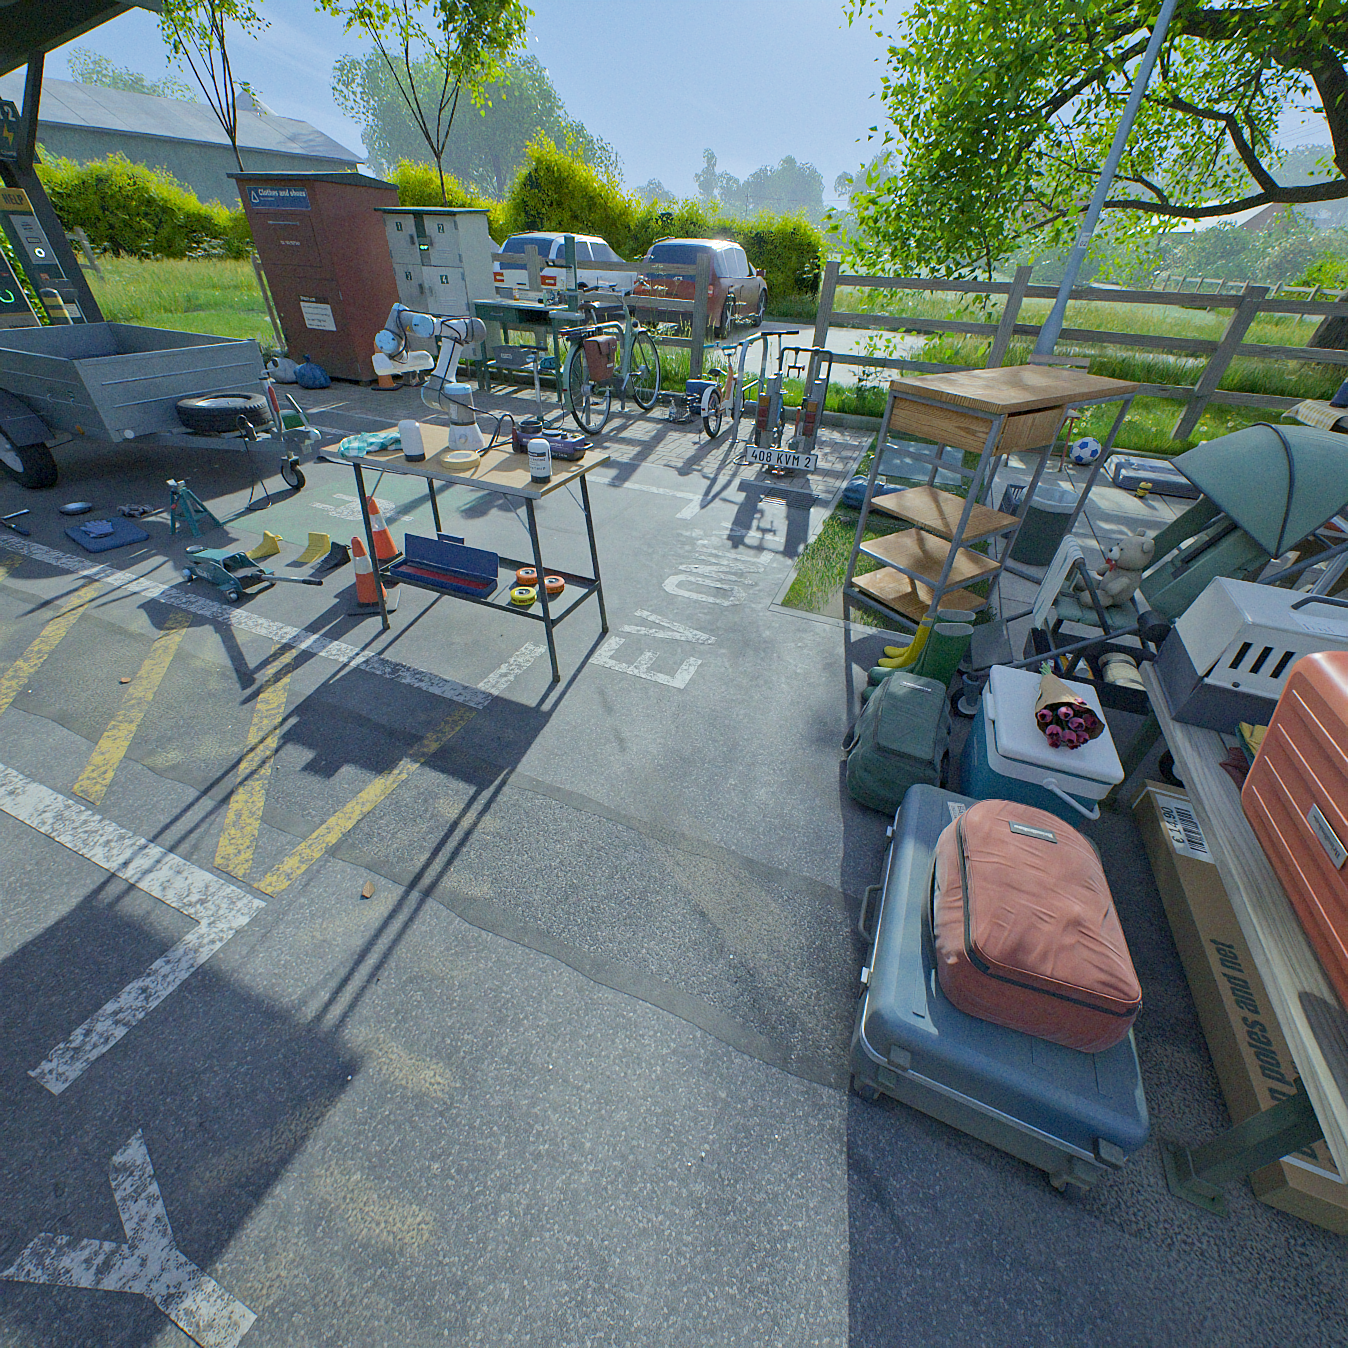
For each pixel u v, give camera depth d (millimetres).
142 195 18637
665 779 1872
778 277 14975
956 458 4989
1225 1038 1245
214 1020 1256
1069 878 1088
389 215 5854
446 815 1723
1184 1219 1053
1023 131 6028
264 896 1492
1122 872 1651
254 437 3489
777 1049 1251
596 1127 1129
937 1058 1028
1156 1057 1267
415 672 2277
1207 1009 1316
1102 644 2154
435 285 5873
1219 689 1402
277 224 5760
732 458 4768
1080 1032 969
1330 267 26842
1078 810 1506
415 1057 1214
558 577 2383
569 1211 1030
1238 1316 957
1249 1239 1034
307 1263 966
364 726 2018
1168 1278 990
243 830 1652
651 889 1551
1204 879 1530
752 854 1653
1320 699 880
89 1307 918
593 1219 1023
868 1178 1082
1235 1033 1224
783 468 4399
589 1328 920
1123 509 4127
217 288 13888
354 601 2669
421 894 1514
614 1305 941
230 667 2259
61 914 1434
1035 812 1235
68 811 1682
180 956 1361
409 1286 949
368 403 5824
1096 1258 1007
